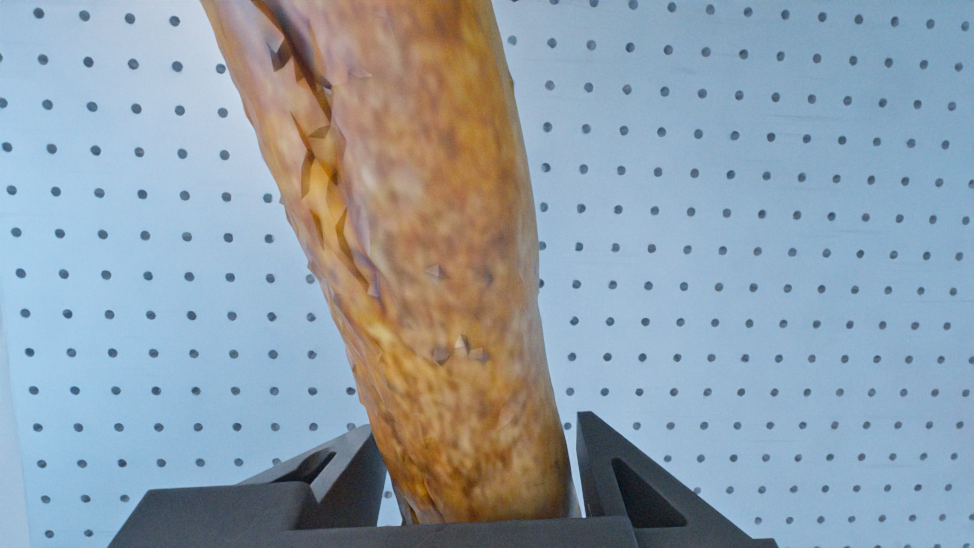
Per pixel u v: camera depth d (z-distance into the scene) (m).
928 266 0.308
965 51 0.289
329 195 0.076
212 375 0.285
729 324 0.304
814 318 0.307
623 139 0.282
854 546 0.335
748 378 0.310
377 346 0.086
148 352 0.280
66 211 0.266
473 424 0.092
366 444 0.113
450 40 0.068
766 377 0.311
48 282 0.271
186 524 0.075
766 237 0.297
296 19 0.067
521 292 0.091
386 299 0.080
